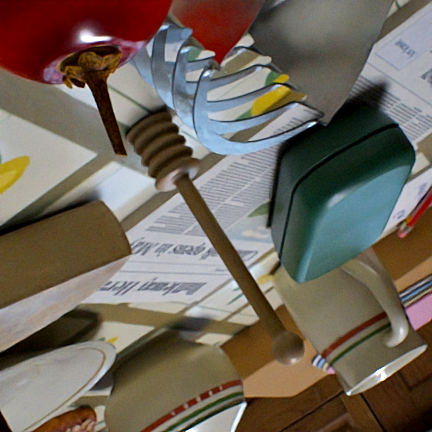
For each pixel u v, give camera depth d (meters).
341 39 0.421
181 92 0.353
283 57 0.431
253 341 0.957
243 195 0.604
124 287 0.633
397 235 0.940
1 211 0.464
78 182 0.488
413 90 0.606
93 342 0.645
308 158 0.555
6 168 0.431
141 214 0.550
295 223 0.596
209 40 0.325
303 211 0.568
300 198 0.563
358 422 2.170
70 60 0.254
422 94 0.621
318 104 0.425
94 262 0.492
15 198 0.460
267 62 0.480
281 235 0.642
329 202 0.552
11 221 0.484
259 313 0.443
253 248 0.713
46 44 0.246
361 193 0.564
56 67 0.257
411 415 2.144
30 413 0.736
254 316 0.939
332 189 0.549
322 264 0.661
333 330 0.789
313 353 1.034
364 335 0.782
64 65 0.256
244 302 0.867
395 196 0.611
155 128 0.458
